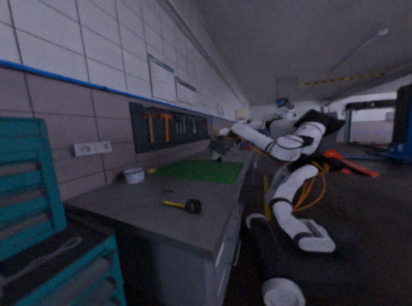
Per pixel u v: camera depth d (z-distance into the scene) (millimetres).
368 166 2949
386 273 818
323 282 679
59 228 317
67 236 303
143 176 760
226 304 698
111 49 763
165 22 1196
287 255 825
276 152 466
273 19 1959
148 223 399
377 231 1142
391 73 3903
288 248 873
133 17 897
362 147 5513
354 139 7550
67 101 589
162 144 1119
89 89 664
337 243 799
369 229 1167
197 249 316
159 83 1104
